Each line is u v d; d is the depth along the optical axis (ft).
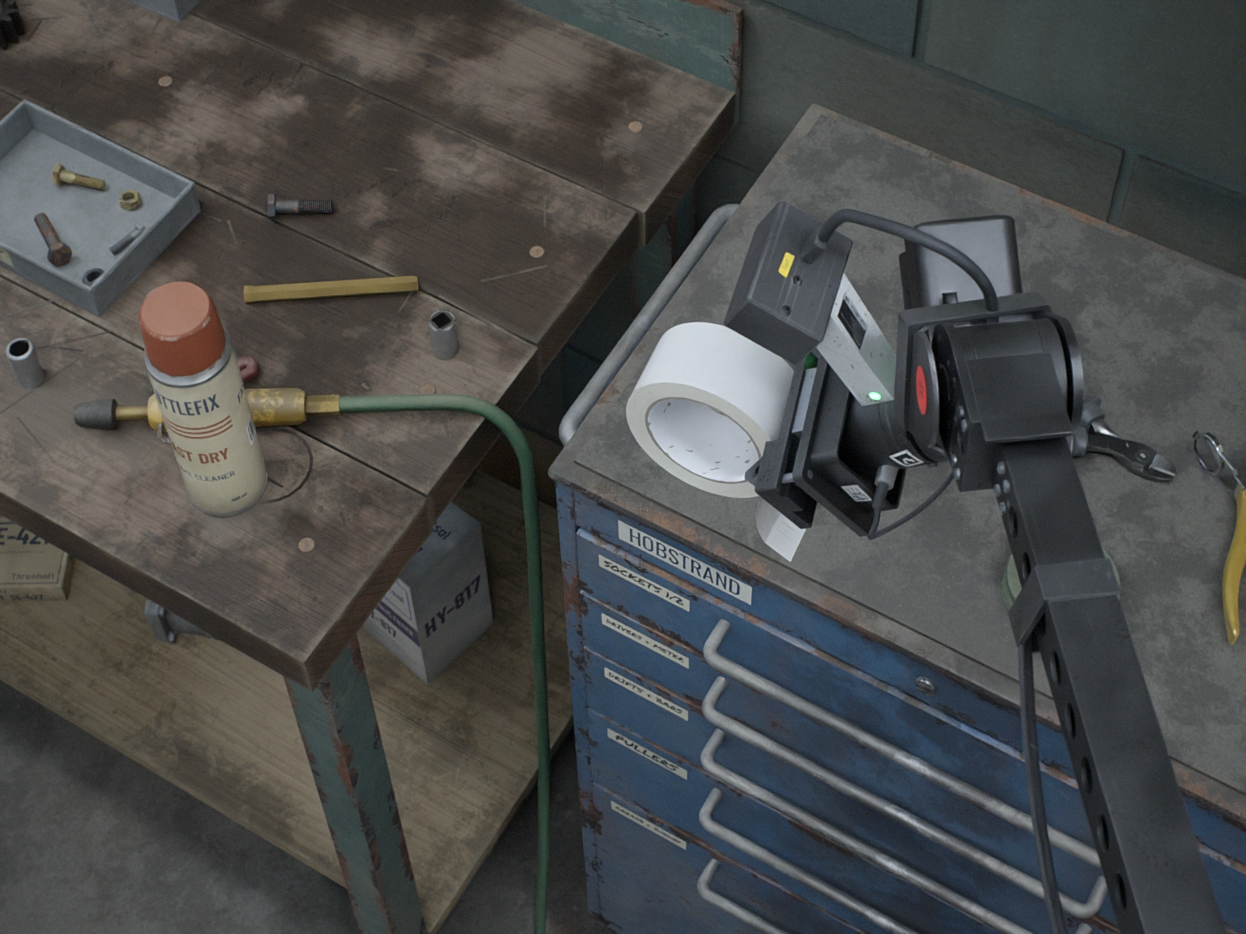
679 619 5.171
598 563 5.195
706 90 5.982
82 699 7.436
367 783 5.796
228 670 7.498
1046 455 3.032
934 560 4.801
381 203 5.732
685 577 5.026
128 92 6.019
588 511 5.057
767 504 3.961
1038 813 2.800
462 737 7.314
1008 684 4.613
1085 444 4.925
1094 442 4.944
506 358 5.389
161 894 7.681
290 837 7.091
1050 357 3.099
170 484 5.161
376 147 5.864
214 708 7.403
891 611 4.719
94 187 5.746
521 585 7.697
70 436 5.258
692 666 5.317
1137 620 4.692
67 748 8.059
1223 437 5.001
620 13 6.012
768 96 5.991
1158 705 4.559
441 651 7.379
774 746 5.145
